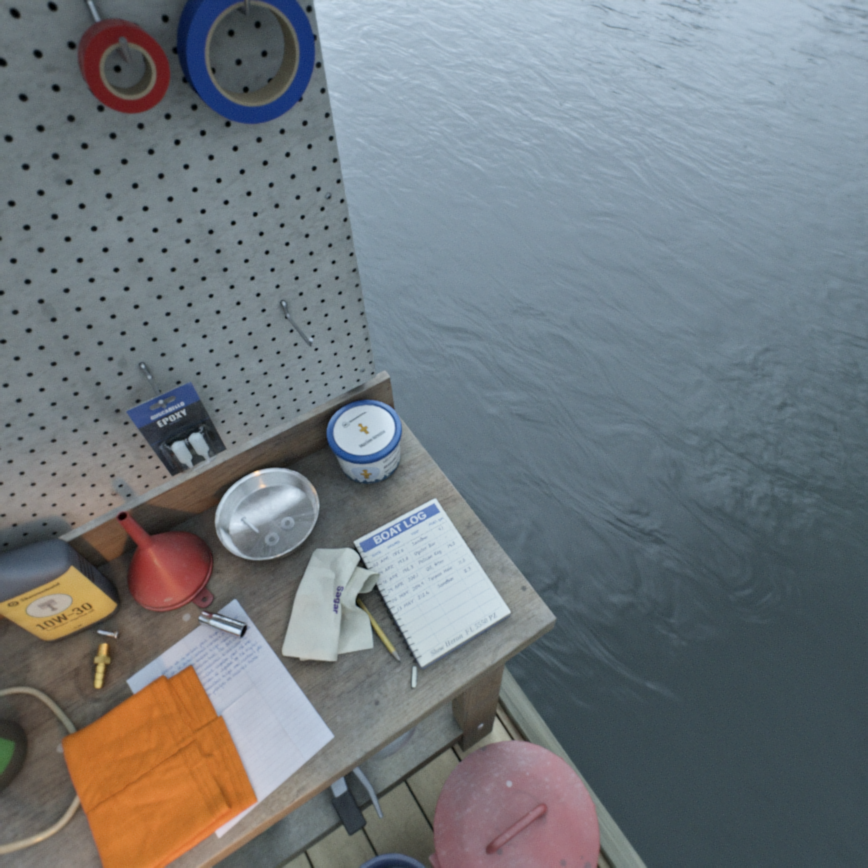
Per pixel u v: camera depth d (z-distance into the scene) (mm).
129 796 774
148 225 644
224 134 624
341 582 888
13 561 773
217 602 924
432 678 853
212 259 710
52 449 765
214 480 972
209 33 512
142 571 887
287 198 710
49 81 515
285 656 877
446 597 904
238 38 571
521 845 1158
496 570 935
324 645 856
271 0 521
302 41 555
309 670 865
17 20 481
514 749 1264
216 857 752
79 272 637
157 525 970
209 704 839
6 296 612
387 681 853
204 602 921
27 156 542
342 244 795
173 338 753
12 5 475
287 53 572
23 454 746
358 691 847
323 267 803
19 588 775
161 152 602
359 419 998
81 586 832
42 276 619
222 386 846
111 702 850
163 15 527
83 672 873
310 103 651
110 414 777
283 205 713
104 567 961
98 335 696
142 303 700
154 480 897
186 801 771
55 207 582
